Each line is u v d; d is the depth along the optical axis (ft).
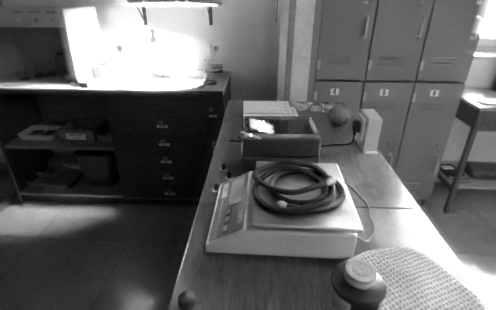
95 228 7.221
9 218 7.542
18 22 6.119
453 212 7.712
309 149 3.139
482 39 7.631
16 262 6.333
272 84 7.983
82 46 6.701
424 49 6.158
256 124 3.407
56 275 6.044
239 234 2.308
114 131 6.949
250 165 3.232
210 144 6.938
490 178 7.636
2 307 5.442
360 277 1.732
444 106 6.624
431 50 6.159
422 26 5.861
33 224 7.349
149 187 7.542
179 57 7.816
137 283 5.875
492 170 7.560
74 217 7.569
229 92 7.757
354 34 6.109
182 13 7.371
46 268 6.195
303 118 3.566
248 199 2.623
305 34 5.268
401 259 2.290
